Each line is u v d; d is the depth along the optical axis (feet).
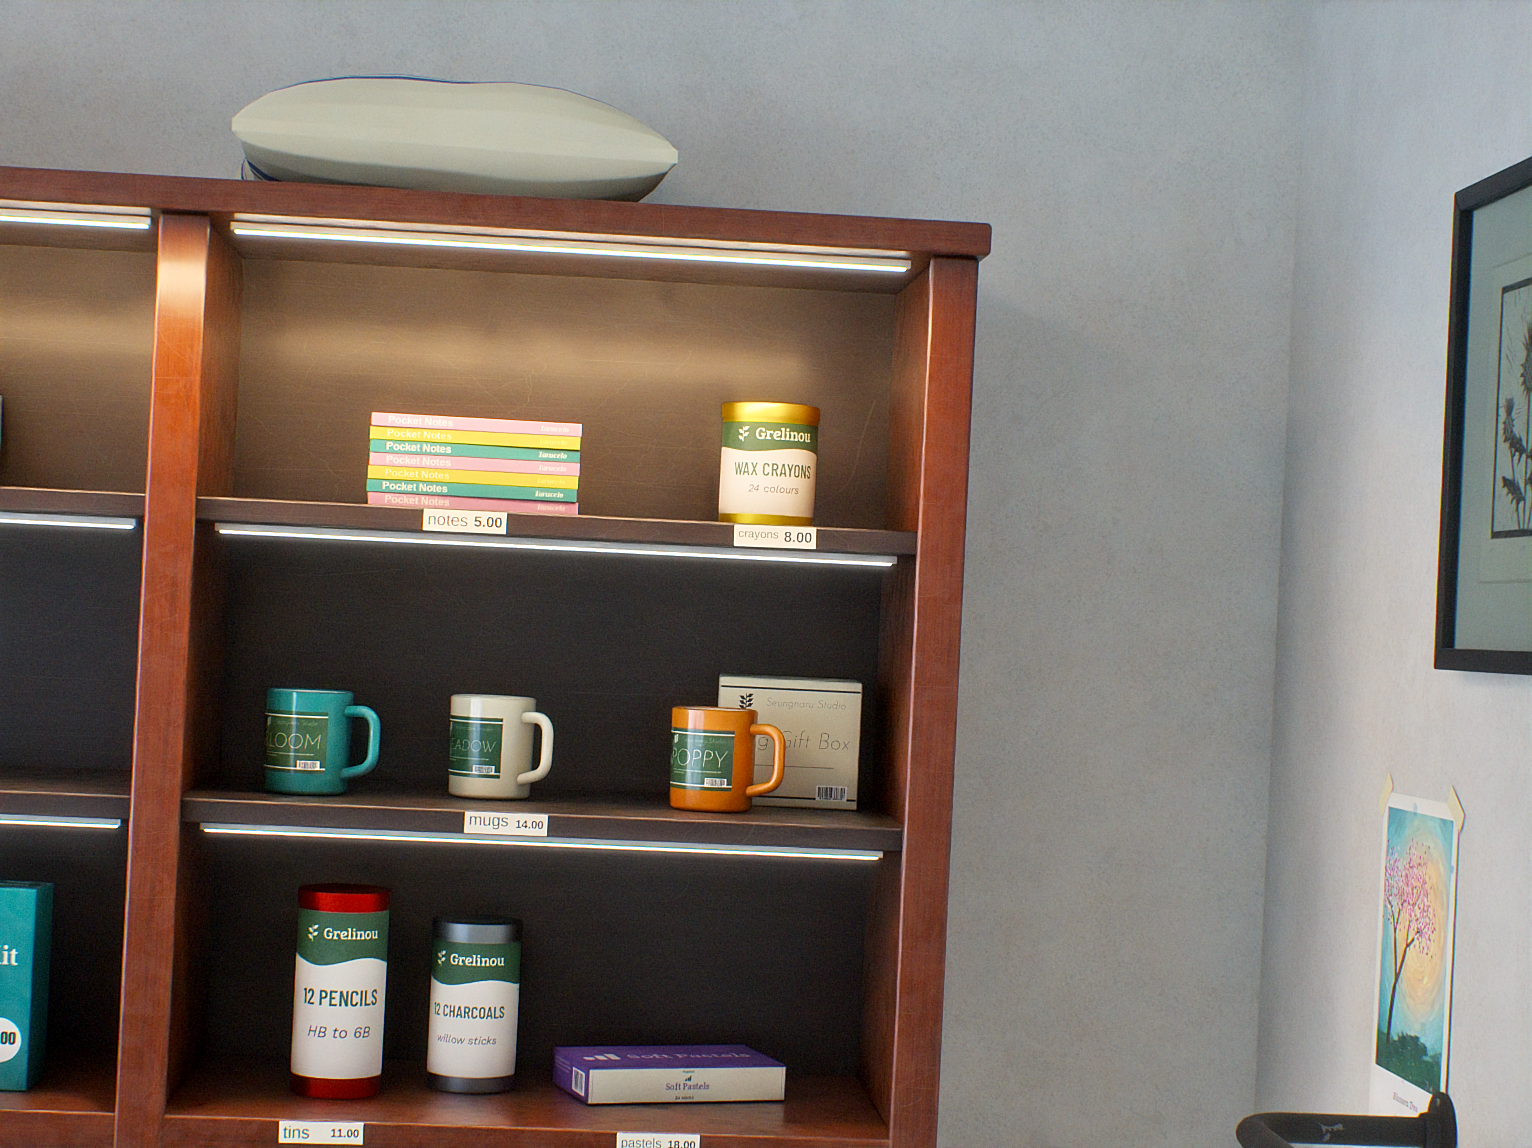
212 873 9.208
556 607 9.345
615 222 8.193
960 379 8.322
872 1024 9.060
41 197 8.078
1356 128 8.917
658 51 9.468
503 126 8.344
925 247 8.258
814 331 9.409
